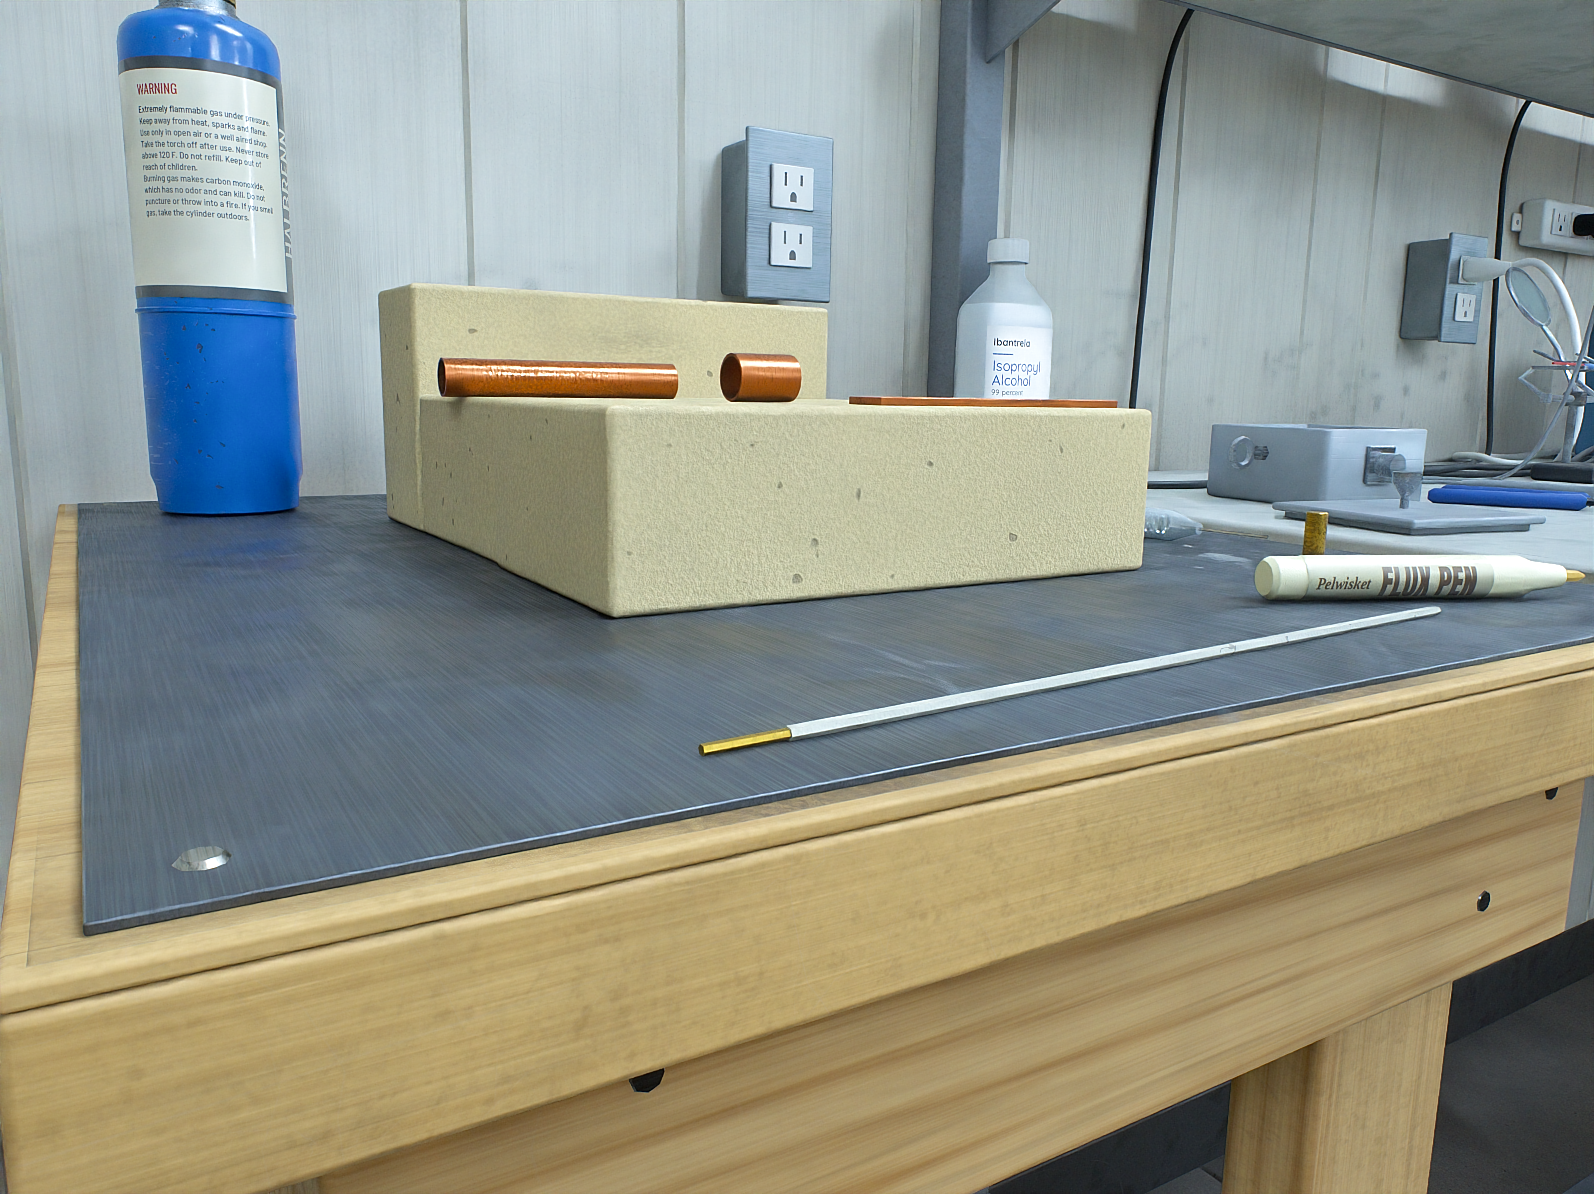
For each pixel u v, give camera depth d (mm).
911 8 899
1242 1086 464
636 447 343
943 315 929
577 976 177
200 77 553
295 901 161
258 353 586
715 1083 243
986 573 422
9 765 665
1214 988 328
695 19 810
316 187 702
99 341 656
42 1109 141
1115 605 388
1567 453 1079
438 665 289
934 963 215
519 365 476
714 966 190
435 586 401
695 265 838
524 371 476
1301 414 1224
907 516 400
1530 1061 1558
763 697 264
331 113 700
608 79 784
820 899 199
